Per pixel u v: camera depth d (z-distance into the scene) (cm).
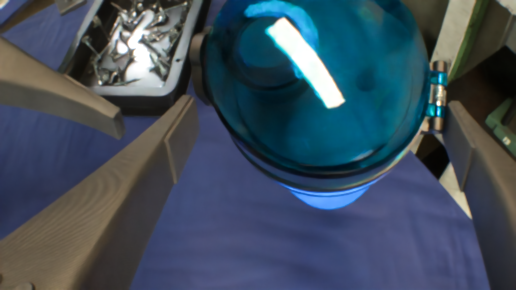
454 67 116.2
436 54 75.0
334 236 44.7
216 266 43.5
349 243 44.1
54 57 65.1
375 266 42.3
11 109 59.0
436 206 45.7
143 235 10.1
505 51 97.4
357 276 41.8
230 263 43.7
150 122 55.2
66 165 52.0
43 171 51.7
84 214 8.6
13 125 56.9
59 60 64.5
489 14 113.0
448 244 42.8
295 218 46.2
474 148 10.0
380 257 42.8
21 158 53.2
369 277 41.6
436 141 141.0
